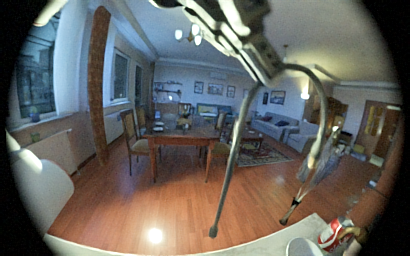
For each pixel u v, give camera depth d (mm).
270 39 2122
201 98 5684
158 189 1348
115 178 1348
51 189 115
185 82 5337
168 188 1397
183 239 791
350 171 1770
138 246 646
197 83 5439
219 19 64
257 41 68
